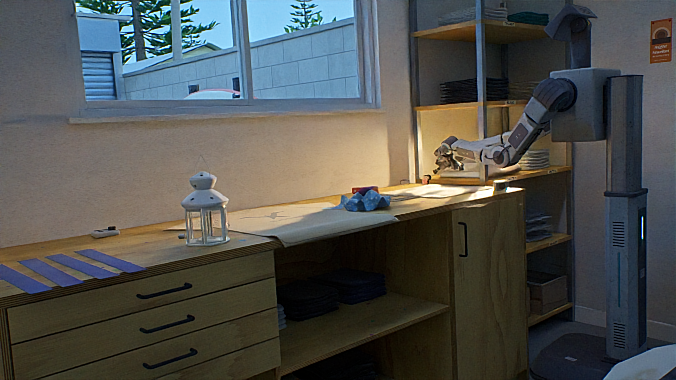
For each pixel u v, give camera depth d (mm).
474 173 3029
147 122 2223
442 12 3310
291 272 2659
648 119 3133
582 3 3317
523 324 2713
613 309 2292
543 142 3583
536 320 3258
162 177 2273
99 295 1440
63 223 2048
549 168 3346
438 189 2796
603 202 3358
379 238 2633
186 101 2372
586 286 3491
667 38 3023
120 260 1607
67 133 2041
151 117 2210
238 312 1702
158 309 1541
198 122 2361
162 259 1594
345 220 1993
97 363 1446
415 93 3137
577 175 3450
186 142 2331
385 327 2169
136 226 2216
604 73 2250
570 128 2259
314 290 2416
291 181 2679
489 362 2549
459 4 3404
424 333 2500
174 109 2329
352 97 3010
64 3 2049
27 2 1944
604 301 3423
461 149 2601
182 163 2324
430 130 3296
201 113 2406
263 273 1752
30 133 1967
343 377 2428
